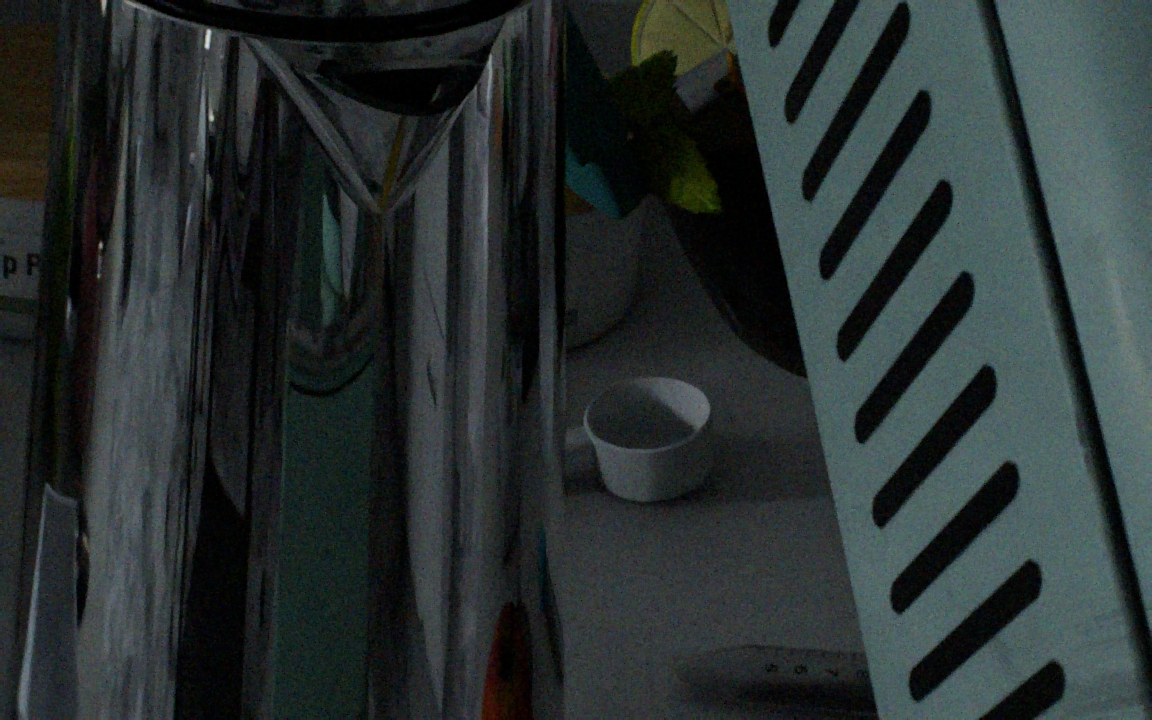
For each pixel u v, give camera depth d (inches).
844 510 9.10
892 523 8.60
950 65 7.69
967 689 8.08
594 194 28.18
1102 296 7.10
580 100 26.97
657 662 30.24
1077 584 7.18
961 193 7.71
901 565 8.56
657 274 37.47
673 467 32.40
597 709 29.47
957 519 8.00
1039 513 7.38
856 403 8.83
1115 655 6.99
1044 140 7.29
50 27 36.70
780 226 9.46
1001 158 7.41
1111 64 7.17
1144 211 7.05
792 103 9.13
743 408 34.78
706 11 28.95
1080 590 7.16
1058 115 7.26
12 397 33.62
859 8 8.38
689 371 35.42
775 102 9.33
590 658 30.20
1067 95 7.24
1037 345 7.29
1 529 31.32
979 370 7.70
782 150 9.32
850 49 8.51
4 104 34.73
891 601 8.68
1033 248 7.28
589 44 39.48
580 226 34.57
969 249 7.69
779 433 34.35
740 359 35.77
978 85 7.51
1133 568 6.97
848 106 8.57
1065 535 7.22
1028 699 7.59
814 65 8.85
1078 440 7.11
